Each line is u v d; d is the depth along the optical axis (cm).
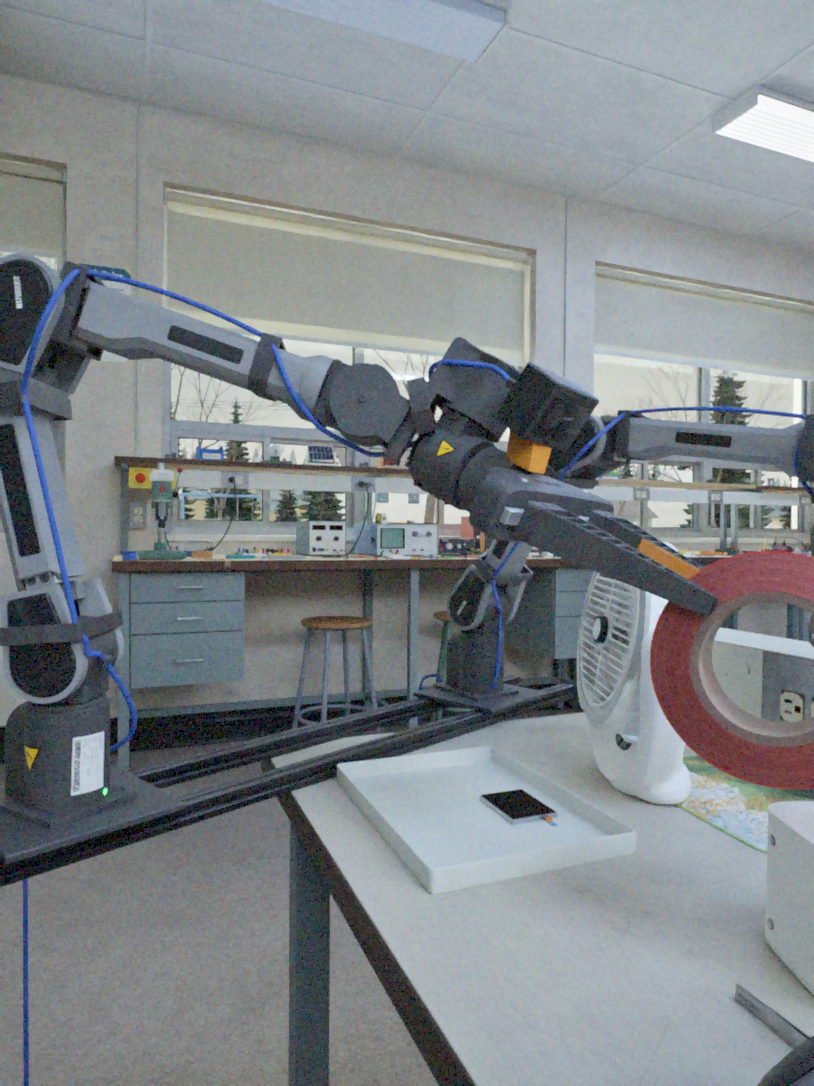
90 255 310.5
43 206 310.9
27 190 308.6
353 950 169.1
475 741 85.2
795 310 481.3
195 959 164.8
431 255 381.7
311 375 54.7
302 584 348.8
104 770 57.7
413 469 56.2
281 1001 150.3
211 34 272.5
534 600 344.4
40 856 51.0
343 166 352.9
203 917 182.8
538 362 397.3
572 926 45.2
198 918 182.3
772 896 42.5
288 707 346.2
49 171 308.1
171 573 263.8
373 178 358.9
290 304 352.9
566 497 49.7
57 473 58.4
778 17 260.1
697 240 439.0
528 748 82.6
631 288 431.9
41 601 53.6
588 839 57.6
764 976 40.1
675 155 357.1
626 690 64.1
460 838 57.6
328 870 54.9
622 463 84.3
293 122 331.5
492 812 63.1
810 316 490.0
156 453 322.2
